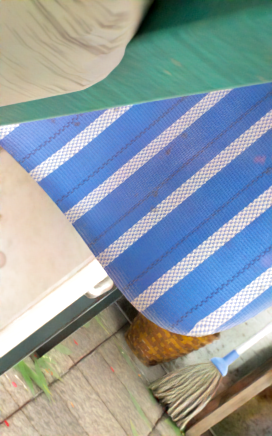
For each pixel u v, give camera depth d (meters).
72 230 0.459
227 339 4.042
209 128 0.427
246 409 4.043
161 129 0.439
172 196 0.423
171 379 3.710
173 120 0.438
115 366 3.555
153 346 3.825
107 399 3.250
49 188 0.443
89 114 0.444
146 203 0.428
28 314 0.487
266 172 0.404
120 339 3.830
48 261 0.461
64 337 2.960
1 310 0.465
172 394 3.680
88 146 0.446
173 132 0.436
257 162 0.407
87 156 0.446
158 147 0.437
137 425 3.336
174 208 0.420
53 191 0.443
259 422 4.038
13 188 0.462
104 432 3.029
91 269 0.502
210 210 0.410
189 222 0.413
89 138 0.446
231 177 0.411
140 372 3.770
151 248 0.418
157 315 0.414
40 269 0.462
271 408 4.028
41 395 2.798
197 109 0.434
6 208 0.463
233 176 0.411
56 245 0.460
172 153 0.432
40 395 2.793
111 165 0.443
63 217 0.459
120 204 0.435
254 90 0.423
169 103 0.440
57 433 2.717
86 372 3.248
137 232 0.425
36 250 0.462
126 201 0.434
